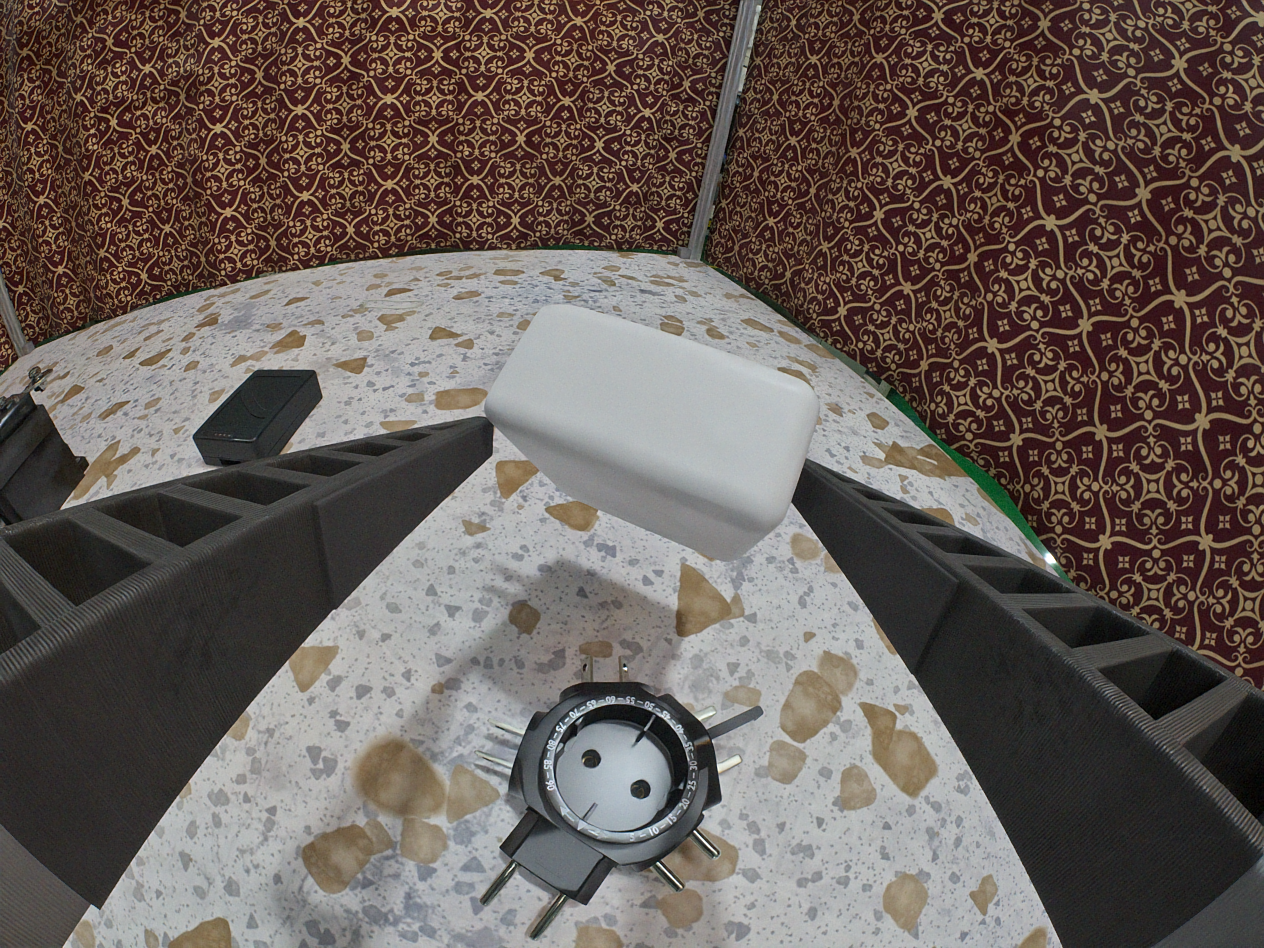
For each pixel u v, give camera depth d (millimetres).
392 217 519
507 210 570
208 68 233
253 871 79
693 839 115
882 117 340
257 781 104
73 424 197
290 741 121
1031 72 180
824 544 84
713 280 630
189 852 71
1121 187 162
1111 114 138
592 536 229
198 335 331
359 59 338
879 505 73
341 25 296
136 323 345
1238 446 118
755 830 131
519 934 93
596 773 121
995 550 55
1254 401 101
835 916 103
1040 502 293
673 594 210
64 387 227
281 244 458
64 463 147
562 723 118
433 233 576
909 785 144
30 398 111
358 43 322
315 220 466
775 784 145
